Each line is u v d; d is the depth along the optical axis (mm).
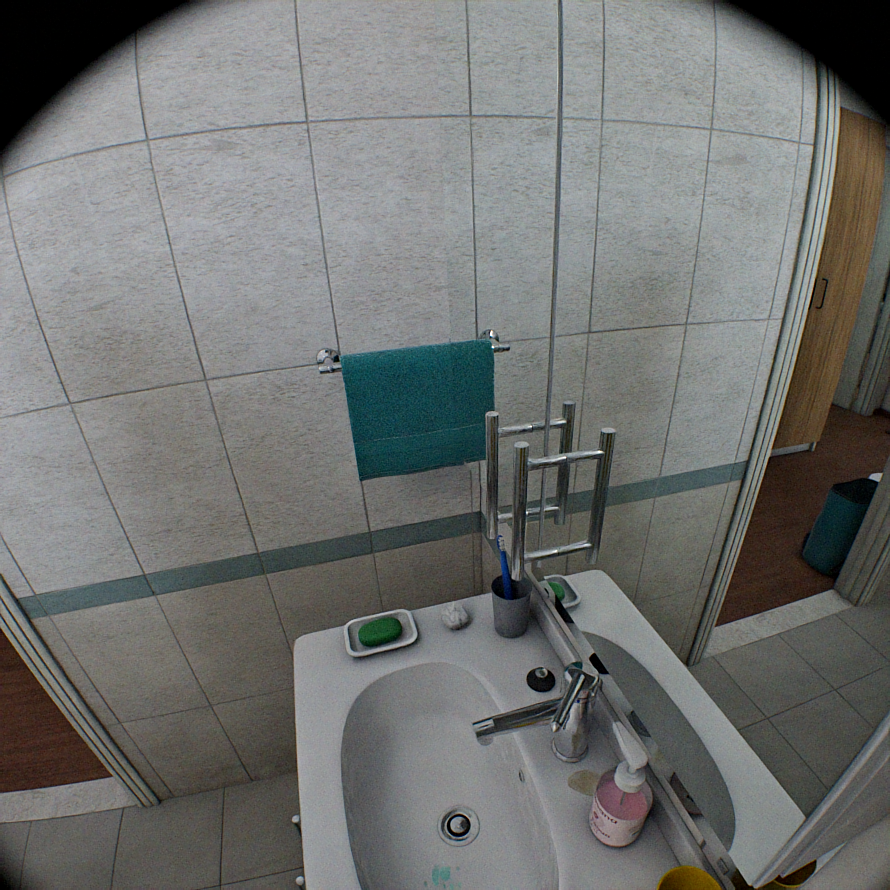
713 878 476
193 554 1090
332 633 941
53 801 1461
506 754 796
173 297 827
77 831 1387
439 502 1197
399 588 1301
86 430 894
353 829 677
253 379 938
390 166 815
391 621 922
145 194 734
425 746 883
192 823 1434
